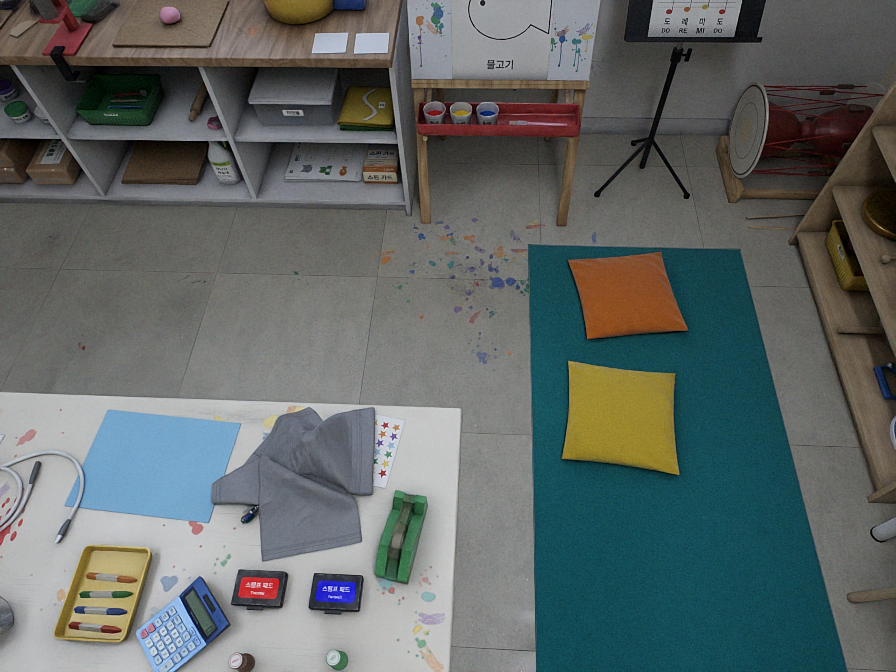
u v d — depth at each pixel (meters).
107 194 2.412
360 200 2.357
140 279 2.283
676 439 1.888
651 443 1.808
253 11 1.947
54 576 1.150
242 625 1.096
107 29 1.916
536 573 1.693
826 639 1.589
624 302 2.062
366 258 2.306
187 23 1.908
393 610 1.102
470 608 1.656
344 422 1.282
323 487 1.186
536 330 2.111
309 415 1.305
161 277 2.285
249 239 2.372
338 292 2.226
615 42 2.288
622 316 2.042
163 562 1.158
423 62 1.932
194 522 1.195
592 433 1.825
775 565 1.688
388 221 2.401
